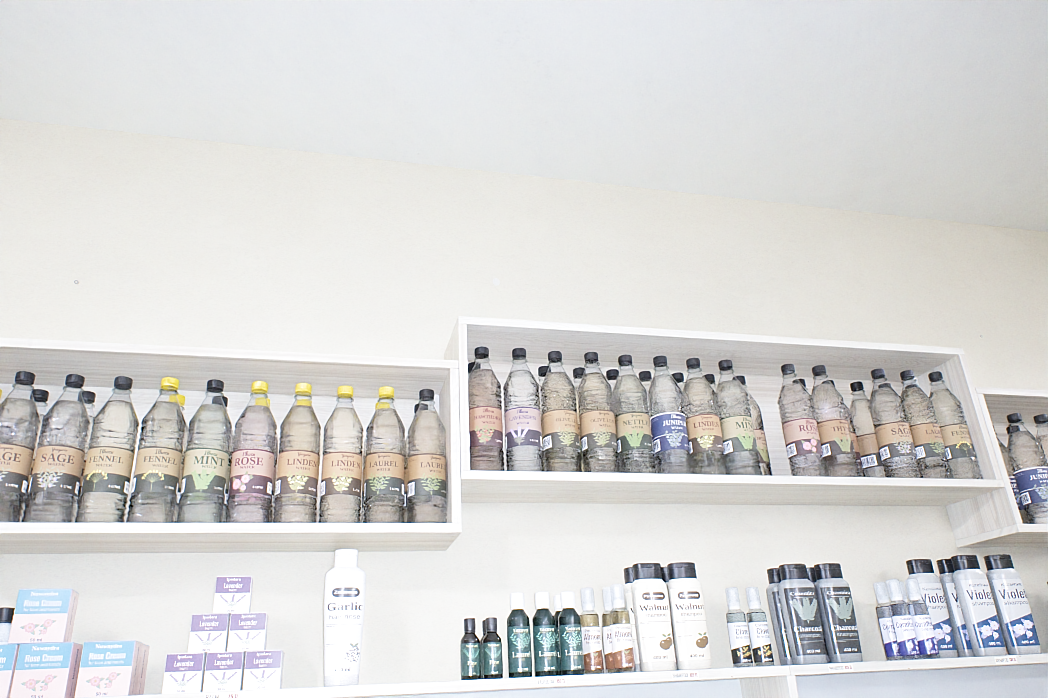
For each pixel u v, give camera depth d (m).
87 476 1.419
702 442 1.739
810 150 2.116
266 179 1.958
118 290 1.754
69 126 1.889
